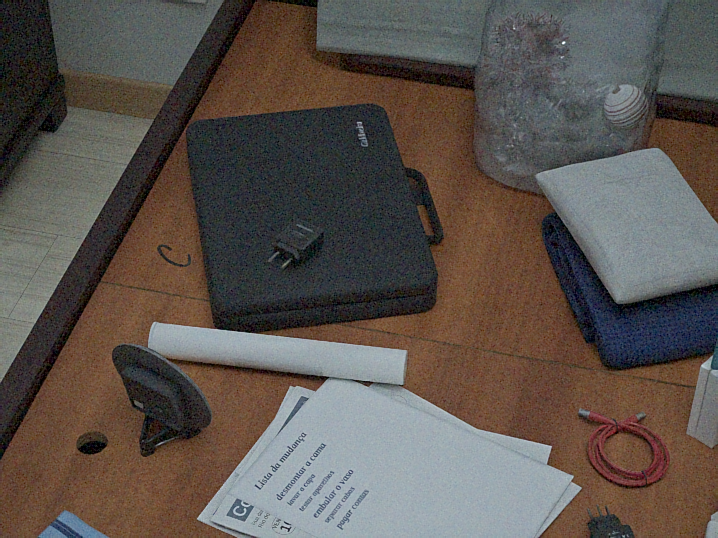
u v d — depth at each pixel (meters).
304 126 2.015
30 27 2.437
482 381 1.748
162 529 1.589
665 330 1.752
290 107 2.133
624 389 1.741
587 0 2.071
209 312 1.829
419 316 1.826
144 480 1.637
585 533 1.589
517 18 1.987
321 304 1.789
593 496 1.626
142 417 1.704
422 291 1.803
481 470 1.642
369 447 1.663
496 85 1.972
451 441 1.672
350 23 2.149
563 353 1.782
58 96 2.578
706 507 1.616
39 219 2.439
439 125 2.105
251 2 2.323
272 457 1.652
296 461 1.648
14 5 2.366
